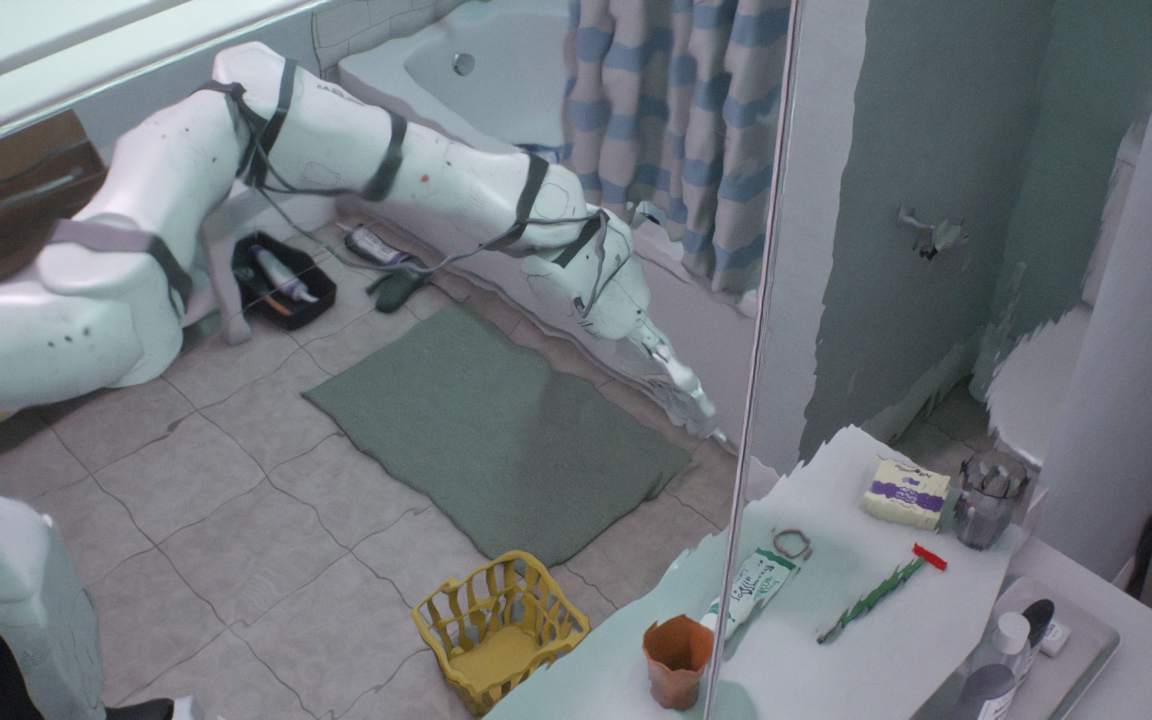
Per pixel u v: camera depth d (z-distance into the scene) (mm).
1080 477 1700
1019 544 1509
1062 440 1510
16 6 245
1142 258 1410
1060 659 1394
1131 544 2405
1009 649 1185
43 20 239
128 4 244
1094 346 1419
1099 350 1446
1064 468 1593
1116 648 1377
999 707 1226
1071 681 1369
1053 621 1415
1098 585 1483
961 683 1371
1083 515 1851
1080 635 1420
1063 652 1401
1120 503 2065
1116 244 1296
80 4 244
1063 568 1505
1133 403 1751
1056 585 1484
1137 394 1744
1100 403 1581
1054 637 1396
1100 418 1622
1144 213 1330
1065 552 1882
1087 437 1614
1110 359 1511
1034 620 1281
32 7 244
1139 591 2563
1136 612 1448
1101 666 1362
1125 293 1421
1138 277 1436
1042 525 1655
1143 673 1377
